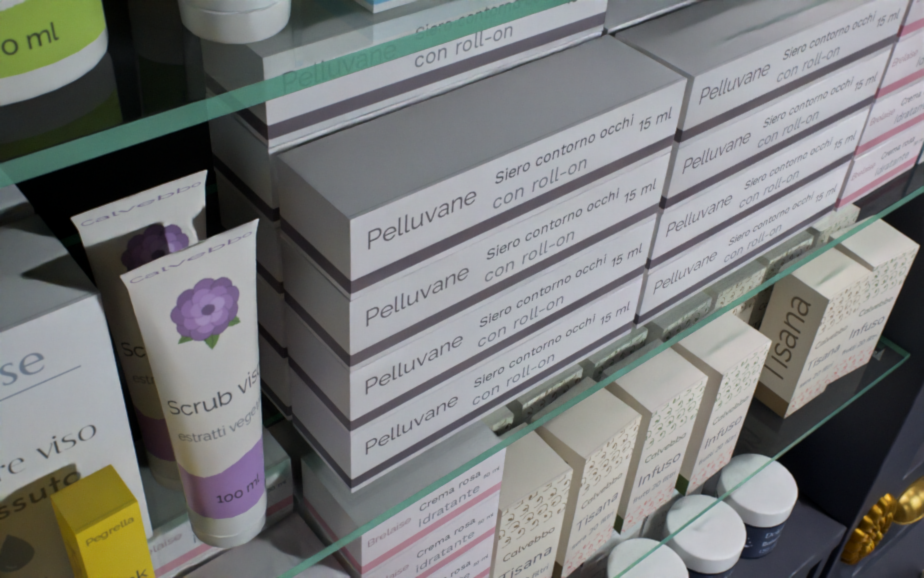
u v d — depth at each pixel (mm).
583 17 516
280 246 464
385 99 458
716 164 564
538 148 451
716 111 533
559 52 511
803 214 681
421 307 458
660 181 535
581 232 512
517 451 676
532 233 484
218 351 407
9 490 406
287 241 451
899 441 1053
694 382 735
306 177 416
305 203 422
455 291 468
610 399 717
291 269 458
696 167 551
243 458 445
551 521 691
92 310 384
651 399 720
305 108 431
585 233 515
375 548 550
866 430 1065
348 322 432
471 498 589
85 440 418
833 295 820
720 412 781
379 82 450
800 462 1158
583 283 540
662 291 605
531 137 450
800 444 1147
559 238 501
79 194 634
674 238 579
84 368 397
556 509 685
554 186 475
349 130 445
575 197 491
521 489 652
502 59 494
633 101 480
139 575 425
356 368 451
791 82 570
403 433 506
